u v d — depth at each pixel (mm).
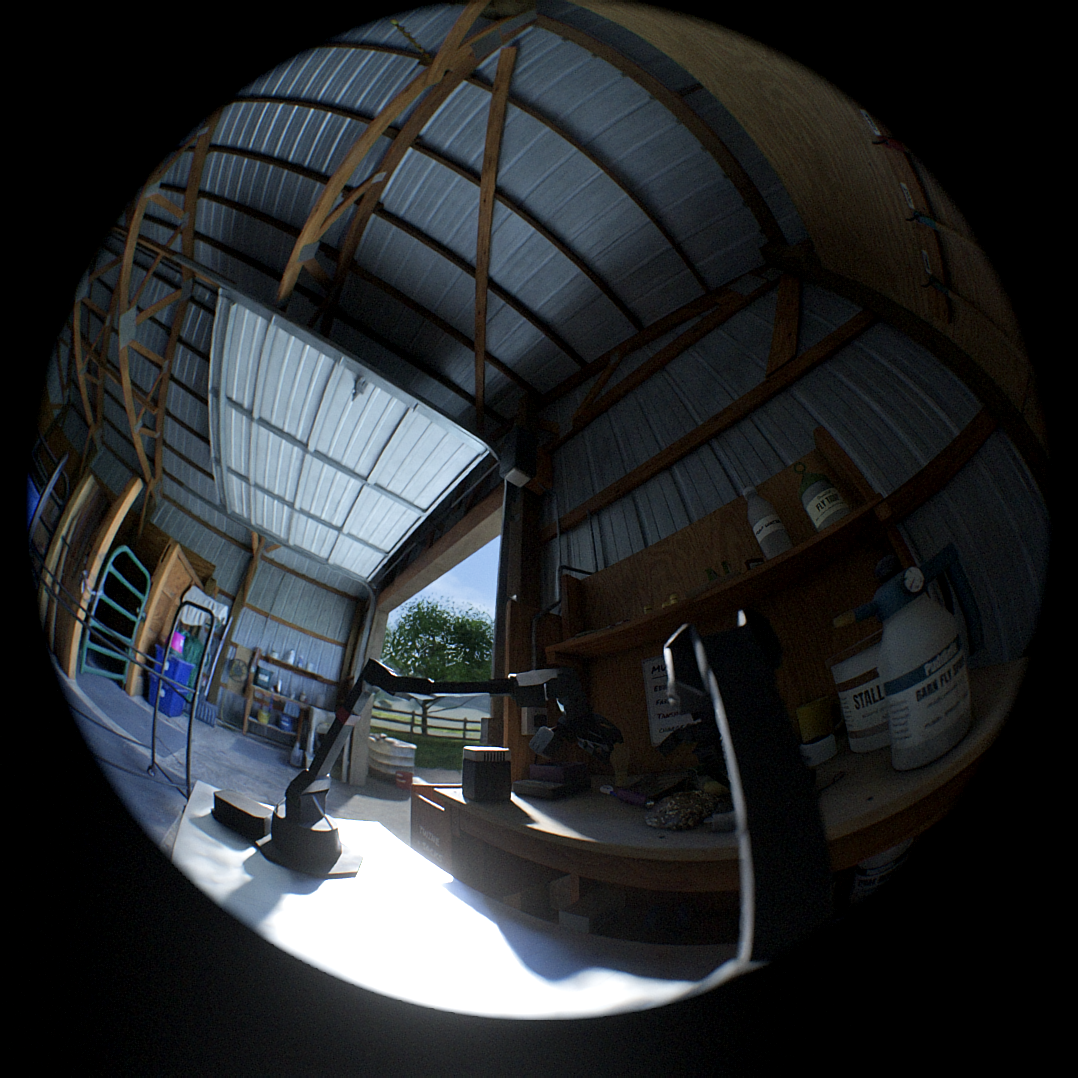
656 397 1688
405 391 1762
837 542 482
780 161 414
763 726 117
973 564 235
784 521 717
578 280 1906
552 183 1266
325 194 792
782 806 68
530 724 745
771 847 50
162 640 1543
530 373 2815
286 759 2132
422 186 1287
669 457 1372
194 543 3125
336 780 2148
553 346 2495
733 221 1181
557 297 2068
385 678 415
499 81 522
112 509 722
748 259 1378
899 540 375
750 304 1359
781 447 981
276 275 1756
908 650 137
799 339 1024
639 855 194
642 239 1515
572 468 2029
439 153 1060
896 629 169
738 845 137
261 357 1452
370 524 2914
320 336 1415
